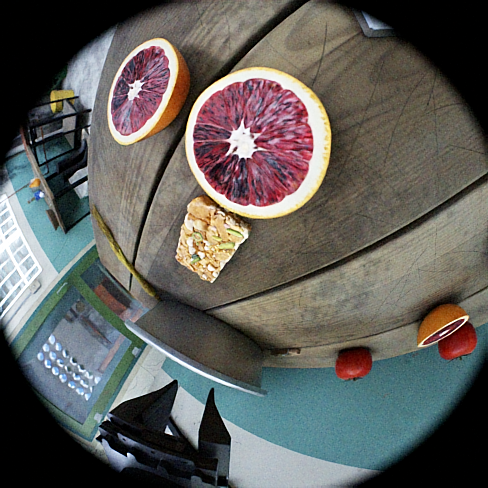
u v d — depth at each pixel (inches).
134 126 2.49
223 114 2.23
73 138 33.78
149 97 2.06
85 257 38.53
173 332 8.60
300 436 7.71
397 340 6.37
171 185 5.02
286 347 10.54
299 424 8.92
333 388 10.18
